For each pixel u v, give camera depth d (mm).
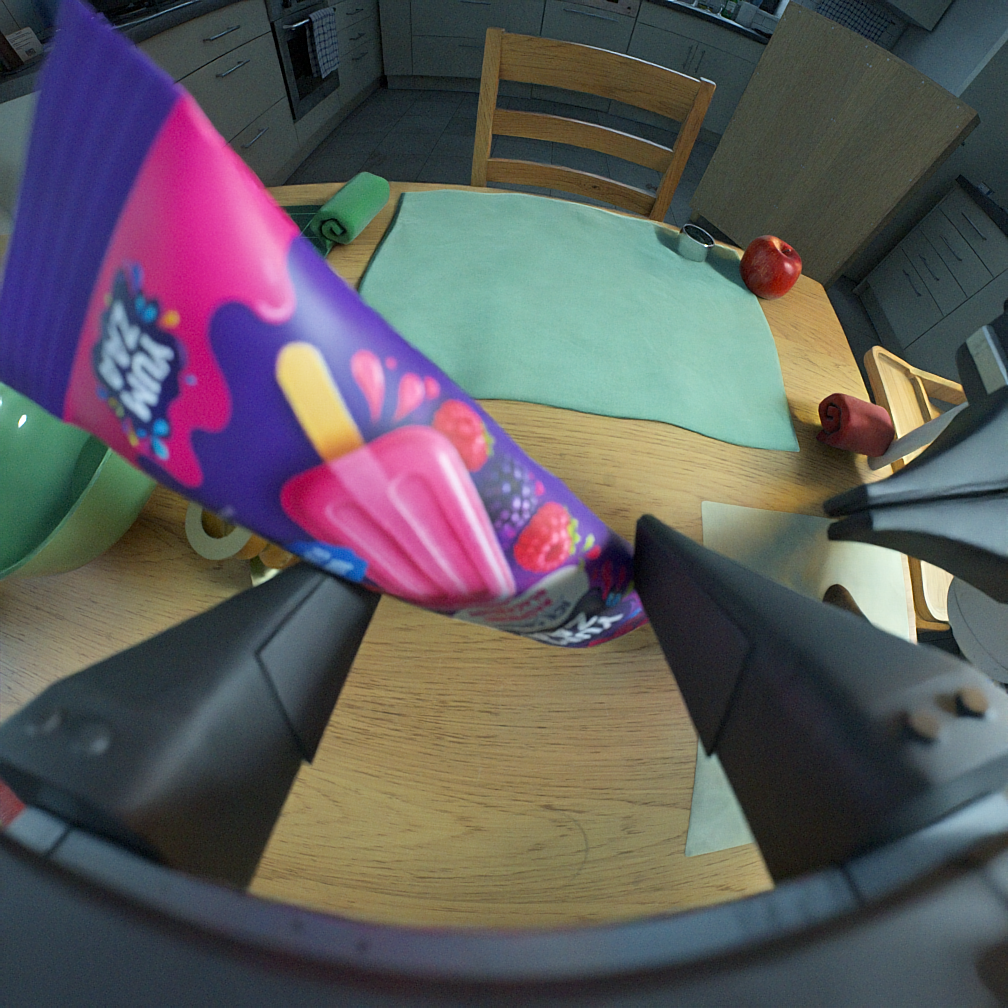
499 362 325
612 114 2214
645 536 95
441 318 339
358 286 347
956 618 182
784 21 744
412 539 62
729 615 56
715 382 354
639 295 381
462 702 242
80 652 205
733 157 1290
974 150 901
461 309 345
